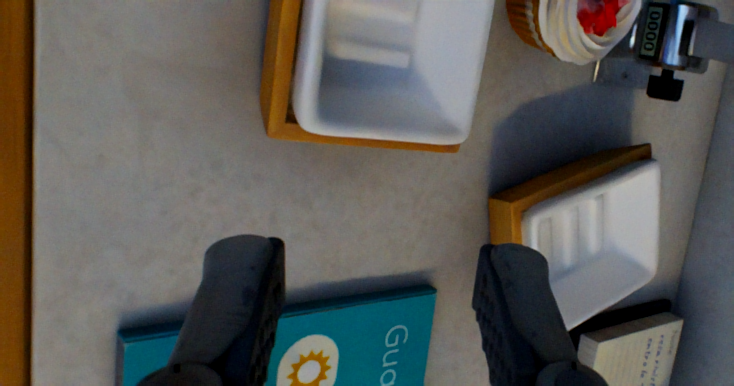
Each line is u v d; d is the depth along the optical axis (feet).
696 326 1.910
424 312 1.272
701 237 1.889
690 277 1.918
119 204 0.899
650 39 1.370
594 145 1.529
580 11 1.163
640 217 1.488
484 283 0.434
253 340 0.348
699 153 1.837
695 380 1.919
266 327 0.375
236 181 0.997
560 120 1.431
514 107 1.332
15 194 0.817
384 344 1.227
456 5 1.030
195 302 0.368
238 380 0.328
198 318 0.356
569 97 1.431
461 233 1.326
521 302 0.401
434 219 1.270
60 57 0.813
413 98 1.060
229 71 0.949
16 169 0.811
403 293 1.235
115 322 0.935
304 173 1.067
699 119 1.793
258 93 0.985
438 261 1.305
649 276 1.520
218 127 0.959
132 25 0.855
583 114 1.476
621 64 1.502
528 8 1.185
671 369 1.879
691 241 1.912
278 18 0.875
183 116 0.924
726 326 1.845
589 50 1.214
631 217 1.496
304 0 0.875
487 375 1.489
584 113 1.477
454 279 1.346
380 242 1.201
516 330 0.383
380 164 1.158
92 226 0.884
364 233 1.173
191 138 0.938
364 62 0.994
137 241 0.926
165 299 0.972
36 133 0.819
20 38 0.781
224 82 0.948
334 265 1.149
